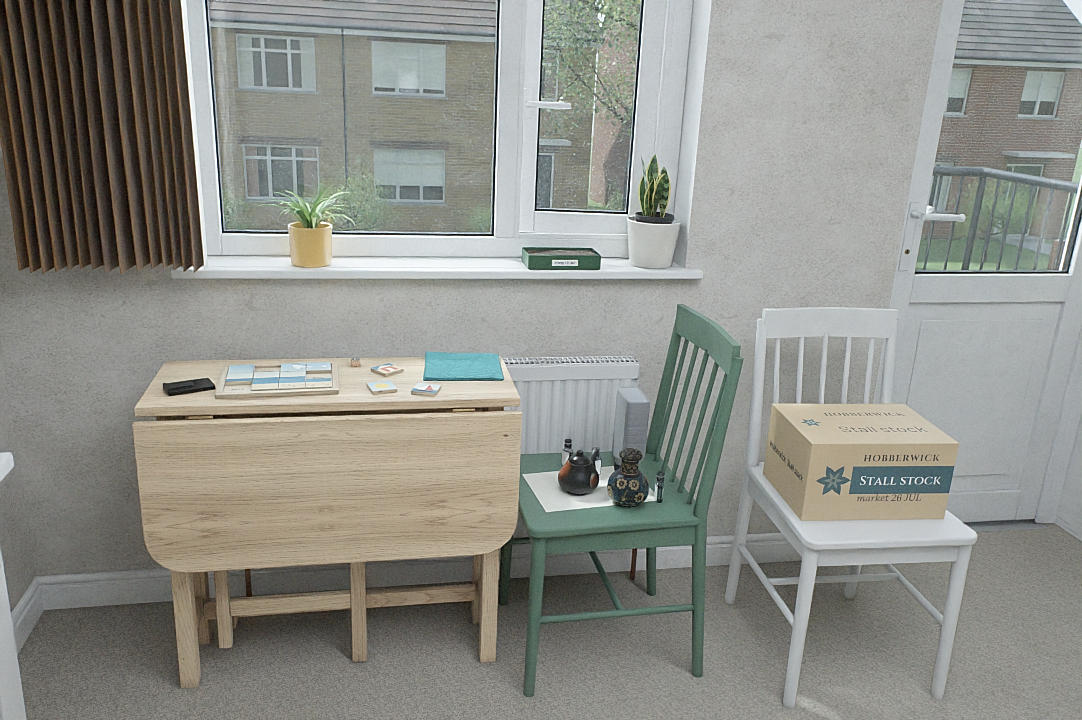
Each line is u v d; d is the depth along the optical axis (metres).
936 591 2.715
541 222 2.568
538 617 2.113
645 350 2.539
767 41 2.329
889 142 2.478
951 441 2.122
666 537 2.130
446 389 2.063
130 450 2.358
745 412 2.662
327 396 1.988
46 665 2.221
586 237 2.538
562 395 2.438
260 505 1.969
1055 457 3.087
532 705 2.149
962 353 2.917
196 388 1.975
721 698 2.204
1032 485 3.126
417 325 2.394
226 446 1.913
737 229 2.476
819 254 2.545
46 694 2.124
